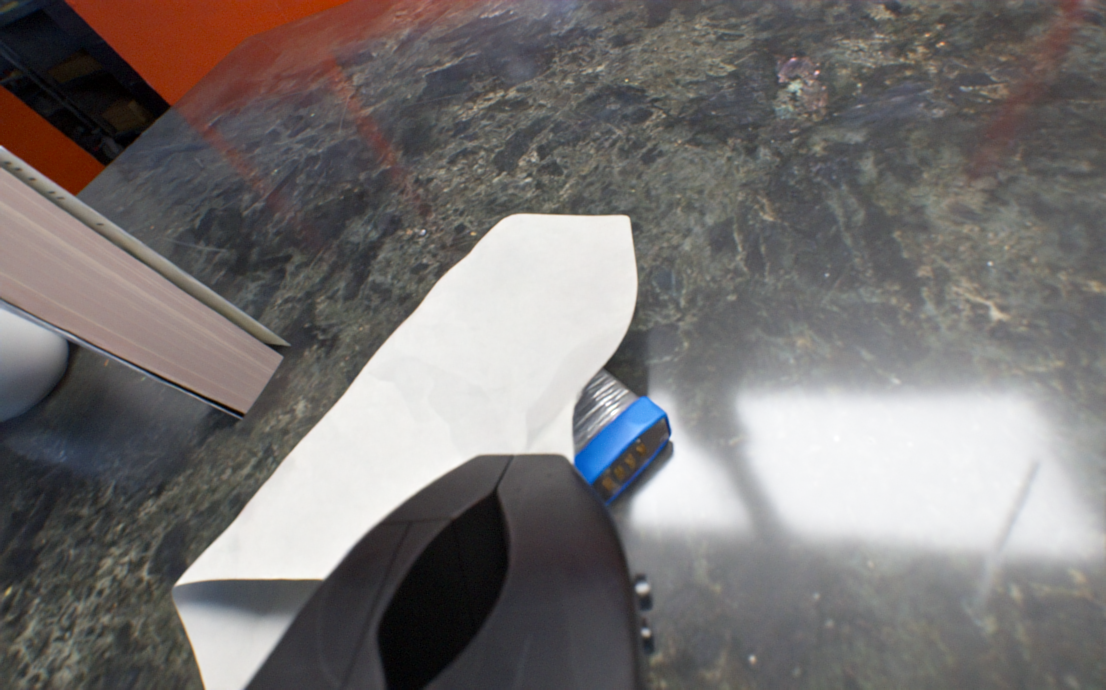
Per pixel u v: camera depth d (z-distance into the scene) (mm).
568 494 109
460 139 412
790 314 216
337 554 174
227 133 615
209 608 195
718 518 176
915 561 151
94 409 339
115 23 1125
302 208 425
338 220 393
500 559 120
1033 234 204
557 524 96
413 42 603
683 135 319
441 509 106
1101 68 245
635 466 187
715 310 230
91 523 273
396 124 471
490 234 278
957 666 135
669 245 264
